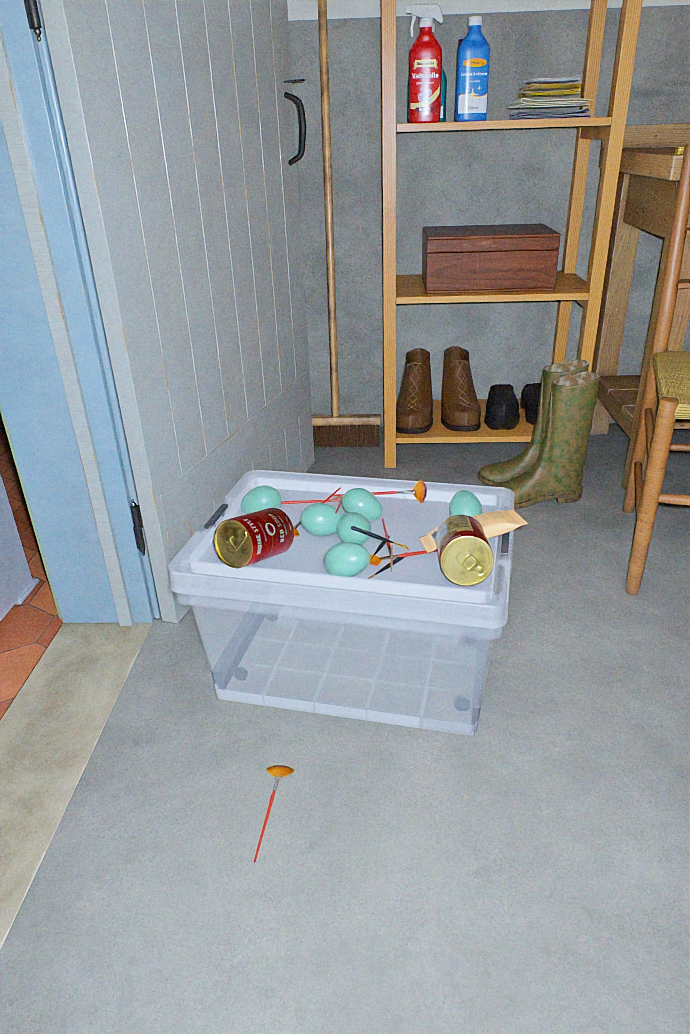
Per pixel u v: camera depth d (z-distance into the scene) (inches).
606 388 86.09
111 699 52.47
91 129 42.50
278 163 68.11
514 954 35.49
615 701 50.80
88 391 50.60
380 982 34.51
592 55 75.83
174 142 50.99
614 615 59.67
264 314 69.13
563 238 86.47
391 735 48.56
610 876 39.02
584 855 40.18
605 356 89.22
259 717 50.42
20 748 48.49
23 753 48.09
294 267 74.93
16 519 77.92
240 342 64.88
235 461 66.66
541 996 33.75
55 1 39.14
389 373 81.23
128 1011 33.69
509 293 77.14
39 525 56.22
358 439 92.09
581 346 79.31
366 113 80.77
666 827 41.62
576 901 37.82
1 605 60.83
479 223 85.99
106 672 55.14
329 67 78.74
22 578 64.22
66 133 42.51
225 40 56.06
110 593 59.21
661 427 54.48
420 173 83.56
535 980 34.39
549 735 48.15
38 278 46.42
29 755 47.91
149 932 37.01
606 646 56.17
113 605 59.81
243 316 64.83
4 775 46.46
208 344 59.23
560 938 36.13
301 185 84.65
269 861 40.42
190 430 58.06
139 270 48.78
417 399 86.28
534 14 75.74
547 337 92.38
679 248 62.07
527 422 88.32
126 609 59.38
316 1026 32.89
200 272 56.61
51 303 47.18
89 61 41.65
